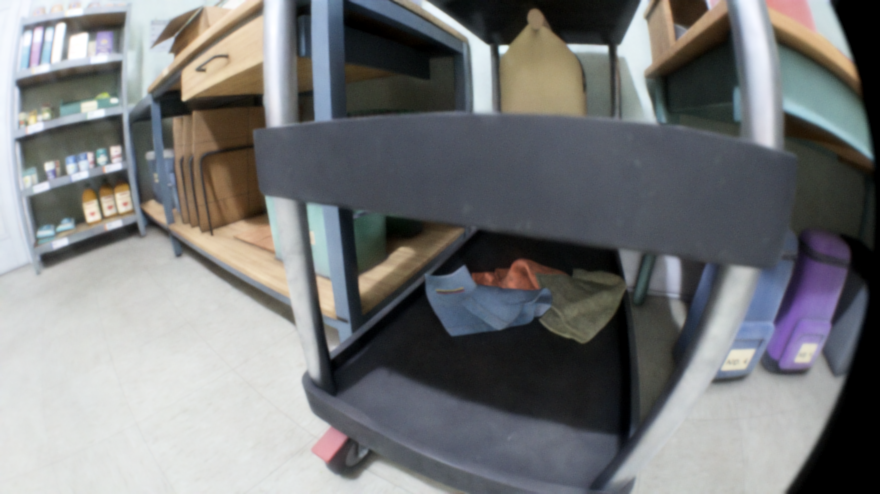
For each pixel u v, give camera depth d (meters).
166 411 0.460
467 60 0.951
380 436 0.283
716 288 0.106
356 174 0.204
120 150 1.452
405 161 0.180
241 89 0.856
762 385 0.226
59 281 0.913
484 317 0.524
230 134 1.097
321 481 0.373
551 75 0.448
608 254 0.722
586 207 0.129
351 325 0.591
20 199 0.809
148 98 1.142
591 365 0.365
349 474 0.392
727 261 0.085
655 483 0.221
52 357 0.458
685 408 0.109
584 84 0.442
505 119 0.141
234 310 0.899
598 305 0.485
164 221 1.310
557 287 0.550
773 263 0.063
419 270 0.824
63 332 0.589
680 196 0.098
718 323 0.099
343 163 0.208
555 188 0.136
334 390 0.366
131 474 0.267
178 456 0.357
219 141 1.065
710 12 0.185
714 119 0.500
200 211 1.086
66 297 0.799
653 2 0.462
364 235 0.764
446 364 0.423
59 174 1.145
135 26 1.494
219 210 1.164
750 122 0.074
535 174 0.140
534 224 0.146
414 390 0.377
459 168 0.162
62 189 1.267
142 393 0.487
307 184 0.235
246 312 0.892
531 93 0.480
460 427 0.307
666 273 0.745
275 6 0.233
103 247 1.405
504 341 0.460
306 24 0.521
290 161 0.240
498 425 0.301
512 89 0.497
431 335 0.495
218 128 1.042
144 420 0.413
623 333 0.403
